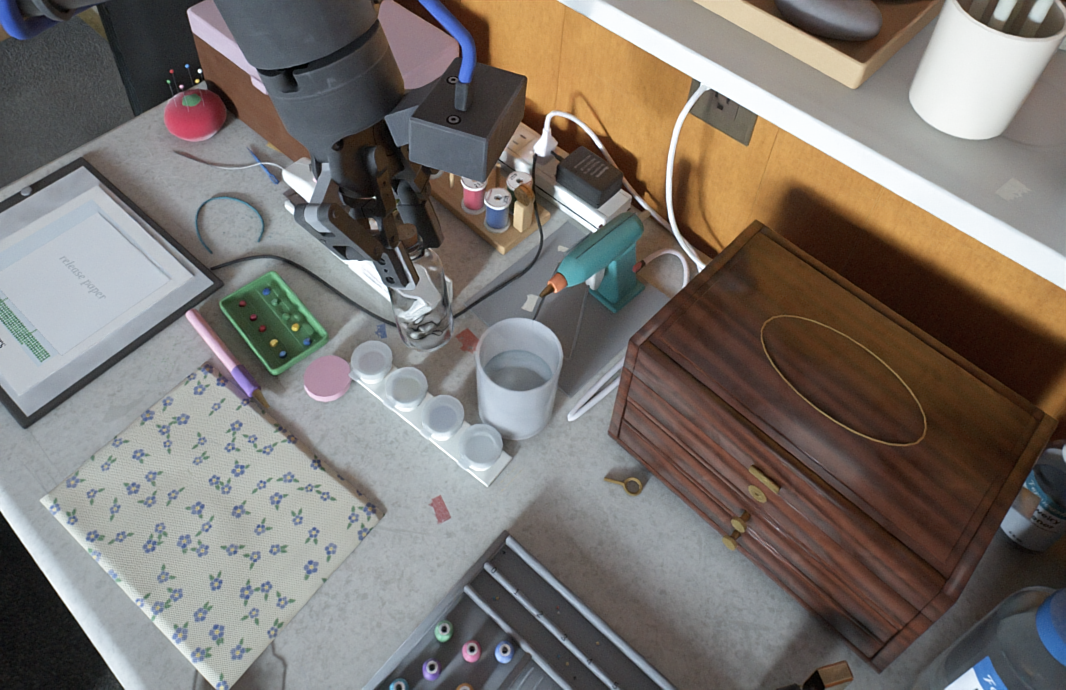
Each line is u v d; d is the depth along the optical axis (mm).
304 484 736
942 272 757
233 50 945
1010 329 739
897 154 467
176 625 656
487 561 692
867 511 589
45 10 335
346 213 519
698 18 542
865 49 525
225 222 927
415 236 590
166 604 666
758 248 739
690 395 650
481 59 1061
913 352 675
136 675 634
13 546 1386
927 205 461
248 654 645
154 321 831
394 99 523
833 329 685
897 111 492
